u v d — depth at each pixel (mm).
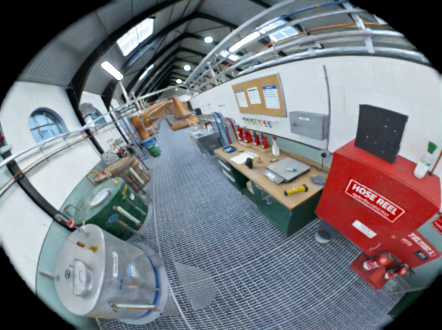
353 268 784
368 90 408
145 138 7640
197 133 3459
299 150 1356
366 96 450
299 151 1364
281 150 1612
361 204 589
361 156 539
